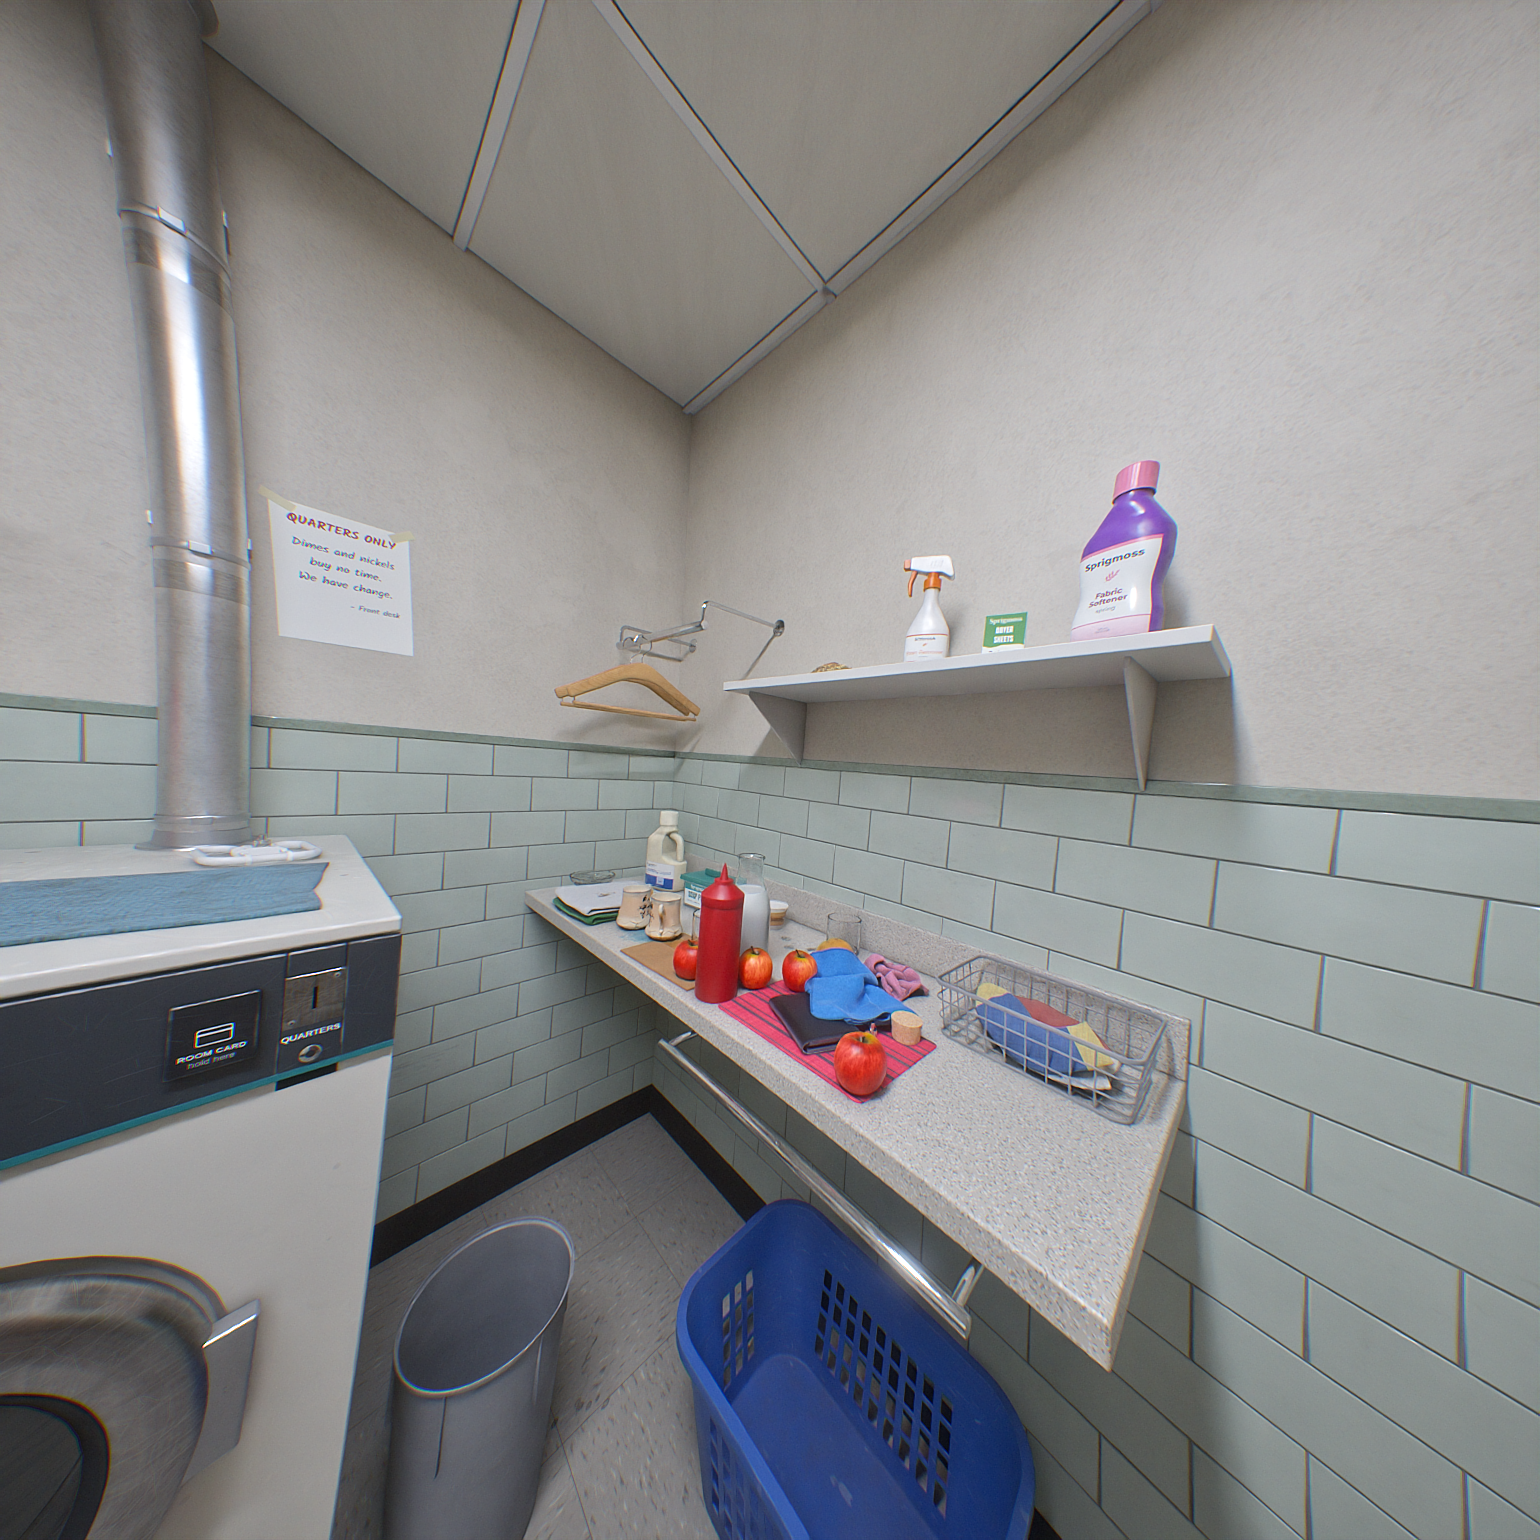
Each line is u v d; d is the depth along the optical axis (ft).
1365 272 2.270
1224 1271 2.482
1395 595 2.153
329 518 3.756
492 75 3.236
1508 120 2.091
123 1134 1.786
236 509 3.240
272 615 3.602
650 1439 3.434
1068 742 2.921
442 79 3.291
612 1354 3.828
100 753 3.196
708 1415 3.041
